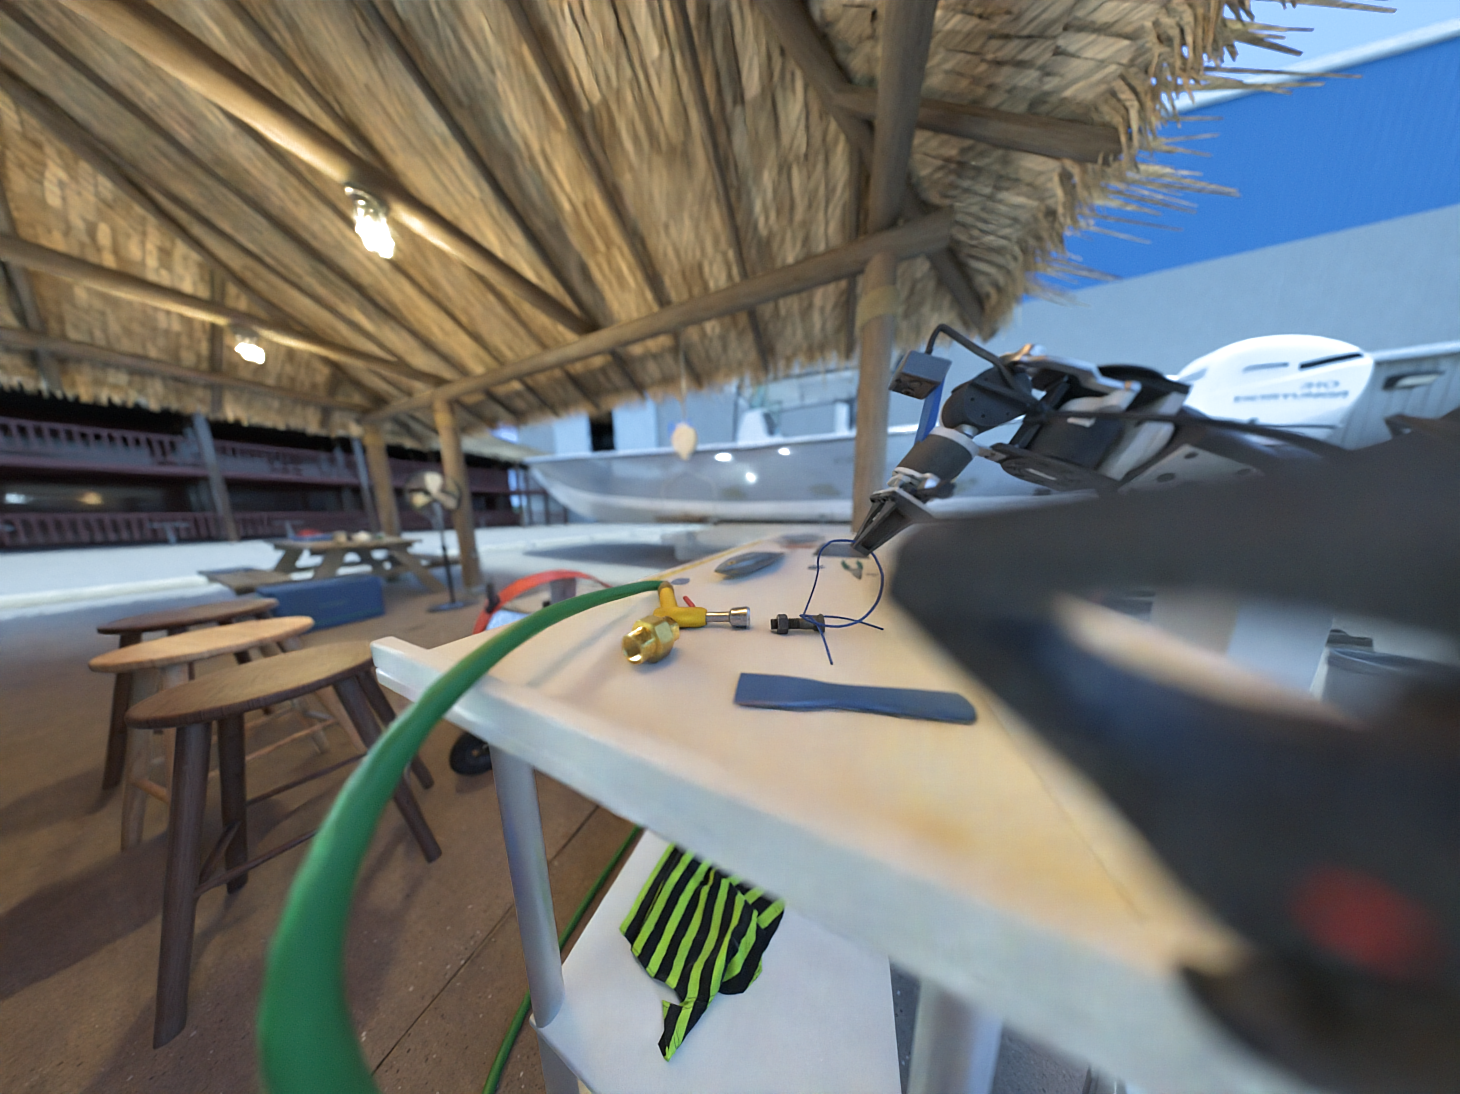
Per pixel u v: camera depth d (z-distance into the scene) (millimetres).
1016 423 2801
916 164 1326
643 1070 373
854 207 1459
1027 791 151
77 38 1502
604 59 1266
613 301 2199
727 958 451
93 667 710
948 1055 167
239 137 1747
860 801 146
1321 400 2153
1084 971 81
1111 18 788
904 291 1807
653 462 4575
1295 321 9565
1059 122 956
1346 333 9228
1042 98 977
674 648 312
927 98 1073
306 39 1367
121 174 2000
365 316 2751
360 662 707
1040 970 85
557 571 1399
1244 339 10005
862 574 663
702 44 1192
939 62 1021
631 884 560
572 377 2868
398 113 1535
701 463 4243
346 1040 131
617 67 1274
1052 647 51
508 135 1523
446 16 1251
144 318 2562
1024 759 170
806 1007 419
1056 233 1236
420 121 1535
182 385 3006
